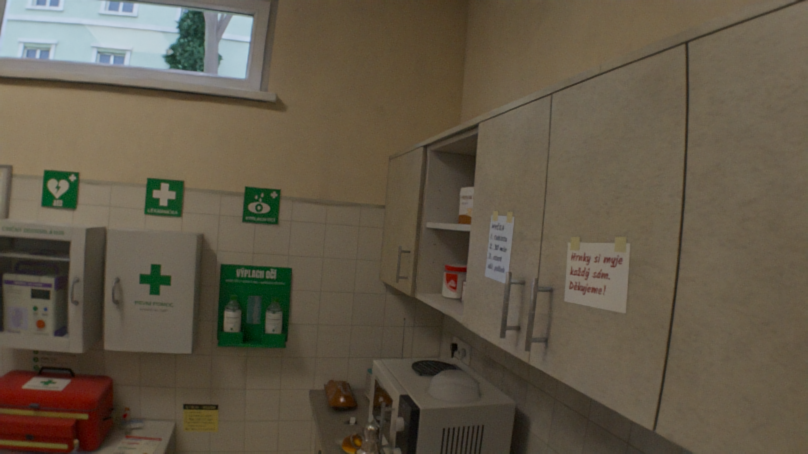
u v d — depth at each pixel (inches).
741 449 16.56
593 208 28.02
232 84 76.75
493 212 40.89
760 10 16.82
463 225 49.88
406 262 64.61
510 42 65.96
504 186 39.37
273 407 74.72
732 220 18.45
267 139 72.66
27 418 51.18
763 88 16.94
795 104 15.49
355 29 76.02
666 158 22.47
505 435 51.36
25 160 61.52
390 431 53.92
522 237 35.98
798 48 15.20
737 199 18.24
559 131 32.02
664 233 22.36
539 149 34.43
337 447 56.88
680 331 20.79
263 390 74.12
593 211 28.01
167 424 67.94
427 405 48.91
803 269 15.01
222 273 71.03
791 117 15.69
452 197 62.27
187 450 70.65
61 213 63.65
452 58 81.51
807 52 14.83
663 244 22.37
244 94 69.50
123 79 63.91
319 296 76.30
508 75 66.13
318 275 76.10
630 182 25.00
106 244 65.95
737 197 18.25
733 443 16.99
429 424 48.37
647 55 23.90
